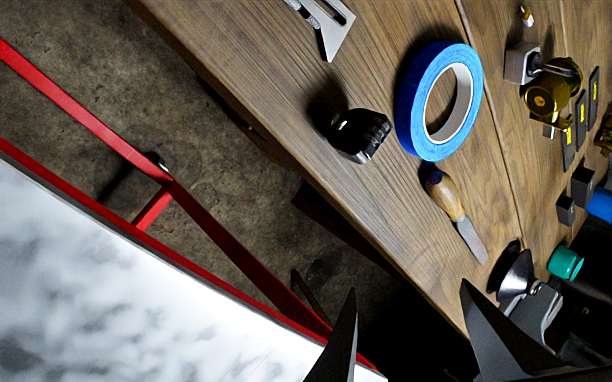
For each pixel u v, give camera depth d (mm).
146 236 282
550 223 840
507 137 530
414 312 2643
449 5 353
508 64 447
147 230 1285
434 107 399
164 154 1217
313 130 317
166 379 294
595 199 993
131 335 259
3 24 827
